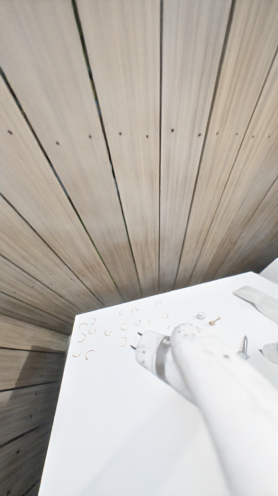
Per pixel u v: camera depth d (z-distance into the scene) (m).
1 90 0.192
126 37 0.194
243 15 0.212
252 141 0.365
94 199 0.342
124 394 0.319
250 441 0.074
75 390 0.334
